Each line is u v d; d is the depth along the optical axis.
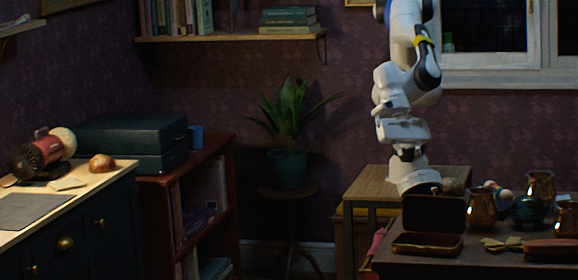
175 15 4.953
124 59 4.944
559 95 4.738
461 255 2.800
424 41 3.396
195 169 4.745
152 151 4.120
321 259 5.234
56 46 4.308
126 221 3.977
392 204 3.704
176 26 4.965
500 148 4.872
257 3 5.024
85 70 4.563
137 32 5.080
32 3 4.111
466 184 3.896
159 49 5.219
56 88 4.314
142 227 4.169
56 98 4.315
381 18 3.644
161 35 4.993
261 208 5.275
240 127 5.201
